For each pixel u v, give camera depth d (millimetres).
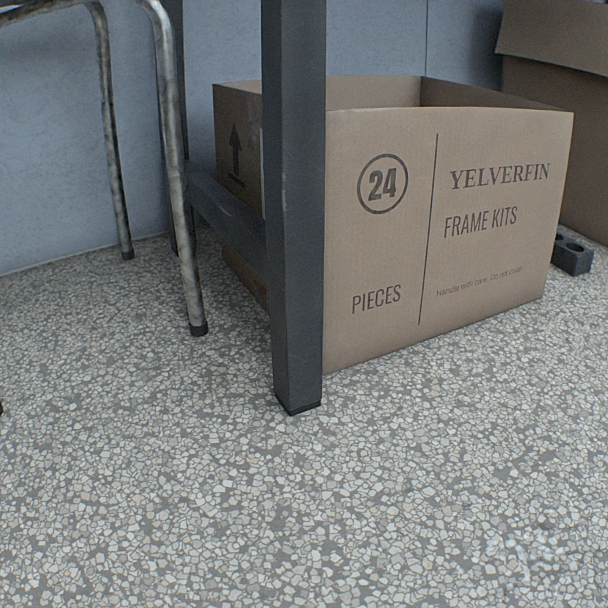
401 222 532
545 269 710
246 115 596
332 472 459
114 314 695
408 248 554
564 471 444
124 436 490
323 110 380
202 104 862
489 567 360
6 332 649
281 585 354
